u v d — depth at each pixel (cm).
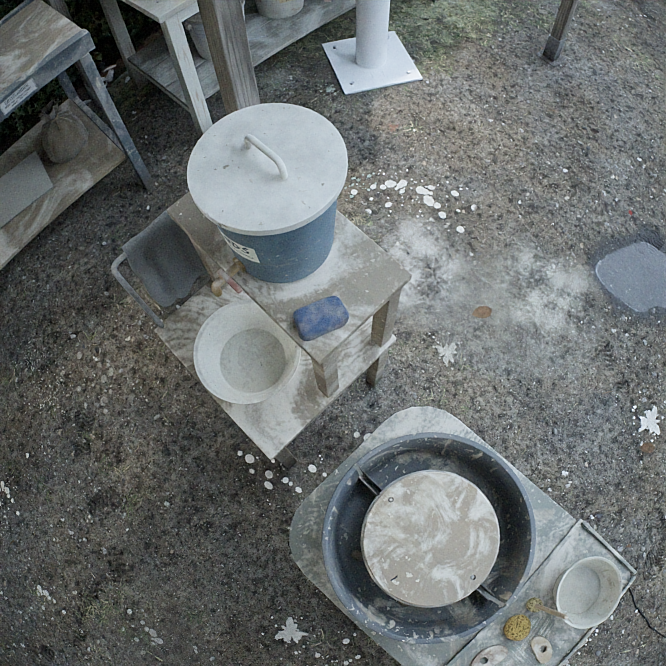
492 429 174.4
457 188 206.3
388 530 111.8
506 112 220.7
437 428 132.0
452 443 120.7
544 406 176.8
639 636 146.7
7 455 170.7
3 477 167.8
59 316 189.2
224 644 150.9
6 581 154.1
